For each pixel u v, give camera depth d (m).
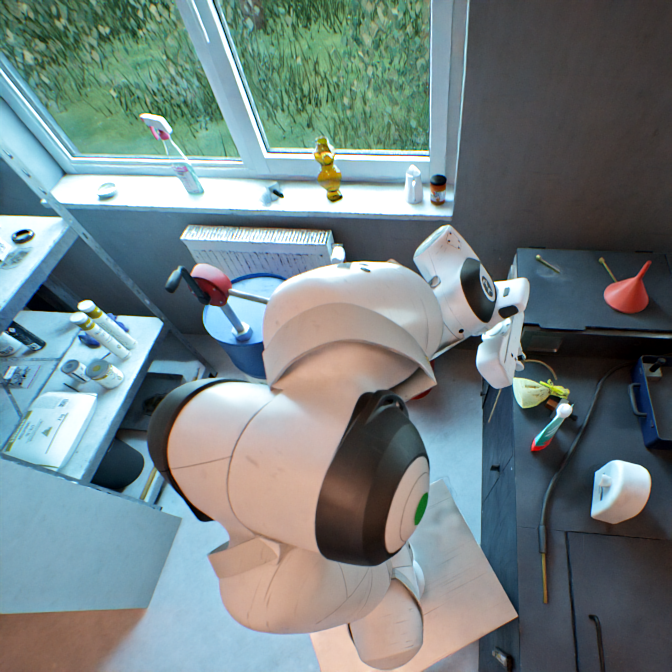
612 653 0.764
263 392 0.229
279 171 1.412
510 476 1.010
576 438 0.984
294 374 0.225
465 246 0.515
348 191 1.405
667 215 1.270
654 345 1.040
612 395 1.054
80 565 1.198
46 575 1.093
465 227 1.381
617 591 0.817
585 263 1.138
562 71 0.956
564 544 0.873
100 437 1.366
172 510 1.688
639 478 0.785
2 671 1.417
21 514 1.014
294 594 0.242
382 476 0.186
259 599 0.238
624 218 1.294
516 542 0.882
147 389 1.873
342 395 0.216
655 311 1.042
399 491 0.193
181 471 0.223
